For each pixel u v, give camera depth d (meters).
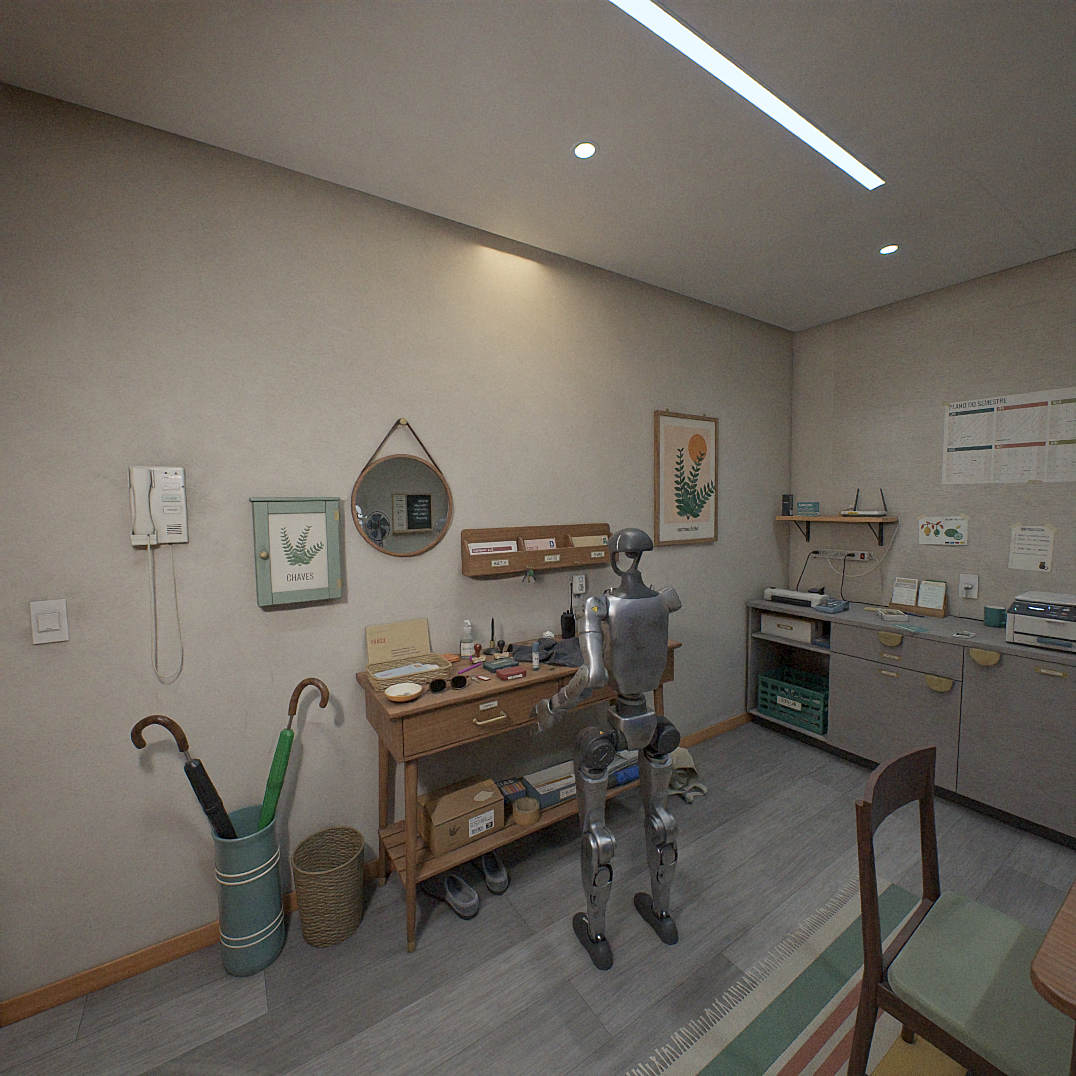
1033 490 2.248
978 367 2.393
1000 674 2.005
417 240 1.807
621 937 1.556
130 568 1.398
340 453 1.697
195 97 1.254
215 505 1.505
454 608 1.957
